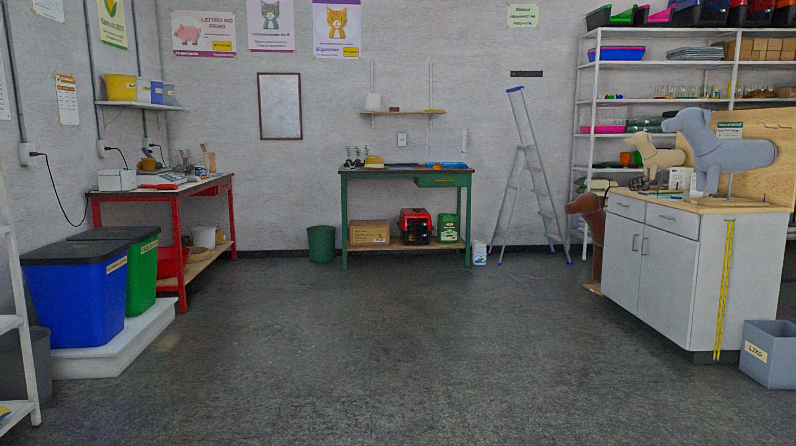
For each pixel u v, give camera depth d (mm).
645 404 2337
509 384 2517
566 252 4694
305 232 5002
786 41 4629
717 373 2633
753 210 2580
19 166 2705
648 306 3050
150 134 4366
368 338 3071
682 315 2729
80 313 2576
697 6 4401
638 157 4964
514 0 4759
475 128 4945
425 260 4884
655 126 4682
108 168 3638
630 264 3245
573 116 4996
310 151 4866
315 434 2111
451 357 2813
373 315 3448
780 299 3764
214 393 2442
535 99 4938
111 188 3321
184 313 3497
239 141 4800
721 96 5072
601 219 3762
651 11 4872
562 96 4953
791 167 2589
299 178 4903
